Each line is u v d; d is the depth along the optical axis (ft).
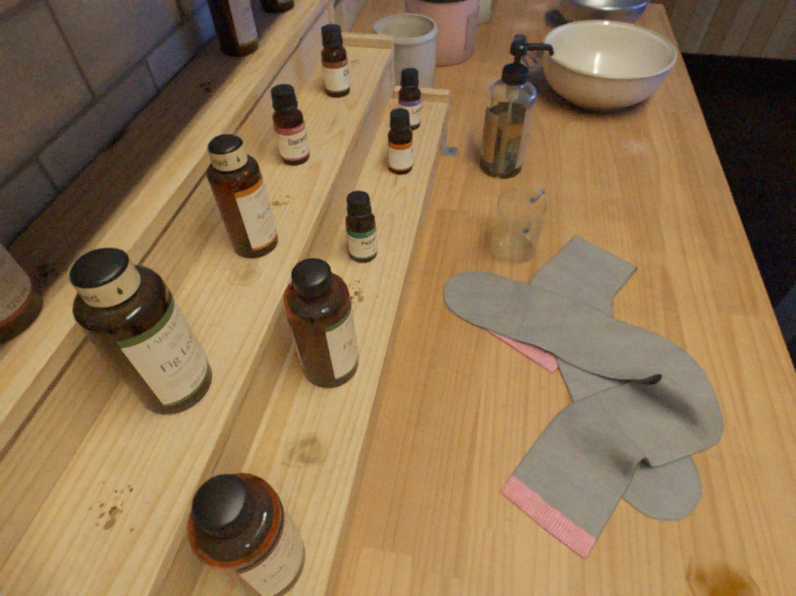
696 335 1.729
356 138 1.804
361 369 1.405
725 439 1.487
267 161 1.668
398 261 1.672
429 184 1.988
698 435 1.479
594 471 1.423
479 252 2.008
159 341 0.920
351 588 1.257
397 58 2.456
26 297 0.934
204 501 0.806
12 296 0.903
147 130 1.389
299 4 1.947
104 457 1.020
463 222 2.125
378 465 1.458
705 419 1.462
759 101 8.330
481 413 1.557
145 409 1.088
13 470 0.884
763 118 7.999
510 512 1.367
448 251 2.015
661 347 1.691
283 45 1.717
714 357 1.671
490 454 1.472
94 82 1.297
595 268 1.915
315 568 1.085
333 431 1.288
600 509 1.359
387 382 1.634
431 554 1.304
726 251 1.984
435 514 1.367
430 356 1.696
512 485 1.406
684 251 1.989
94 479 0.992
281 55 1.701
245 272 1.344
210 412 1.080
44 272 1.045
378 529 1.345
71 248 1.091
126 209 1.172
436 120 2.226
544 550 1.304
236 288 1.308
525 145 2.219
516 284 1.881
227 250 1.400
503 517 1.359
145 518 0.942
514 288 1.867
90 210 1.173
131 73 1.431
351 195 1.524
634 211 2.148
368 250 1.628
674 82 2.848
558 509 1.362
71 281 0.840
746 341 1.709
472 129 2.580
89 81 1.286
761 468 1.430
